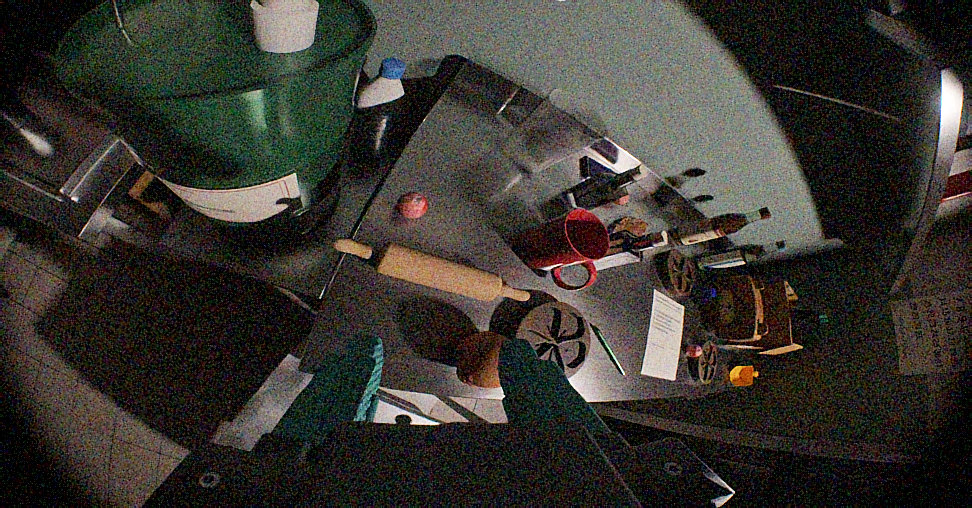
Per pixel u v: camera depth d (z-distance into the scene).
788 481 1.056
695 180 0.603
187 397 0.628
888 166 0.234
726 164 0.518
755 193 0.572
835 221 0.541
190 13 0.121
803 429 0.523
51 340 0.385
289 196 0.319
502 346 0.123
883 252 0.407
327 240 0.532
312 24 0.152
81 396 0.394
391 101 0.447
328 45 0.184
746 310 0.562
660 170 0.607
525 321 0.341
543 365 0.094
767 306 0.618
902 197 0.223
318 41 0.180
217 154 0.177
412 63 0.447
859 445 0.337
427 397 0.928
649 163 0.595
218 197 0.245
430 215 0.350
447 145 0.396
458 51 0.410
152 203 0.561
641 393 0.443
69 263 0.495
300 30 0.148
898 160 0.193
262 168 0.230
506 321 0.356
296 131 0.212
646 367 0.464
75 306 0.480
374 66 0.460
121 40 0.088
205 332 0.742
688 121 0.446
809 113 0.313
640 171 0.371
